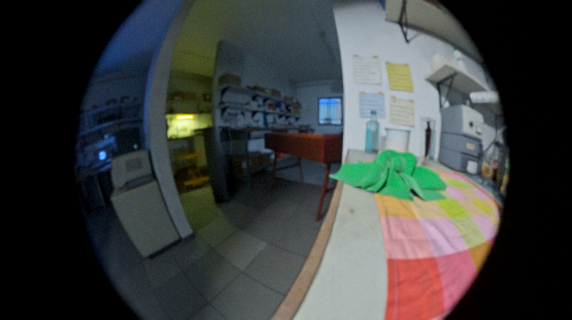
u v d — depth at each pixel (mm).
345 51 516
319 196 1693
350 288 53
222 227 1059
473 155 145
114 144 827
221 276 567
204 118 3168
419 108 418
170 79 1920
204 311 276
